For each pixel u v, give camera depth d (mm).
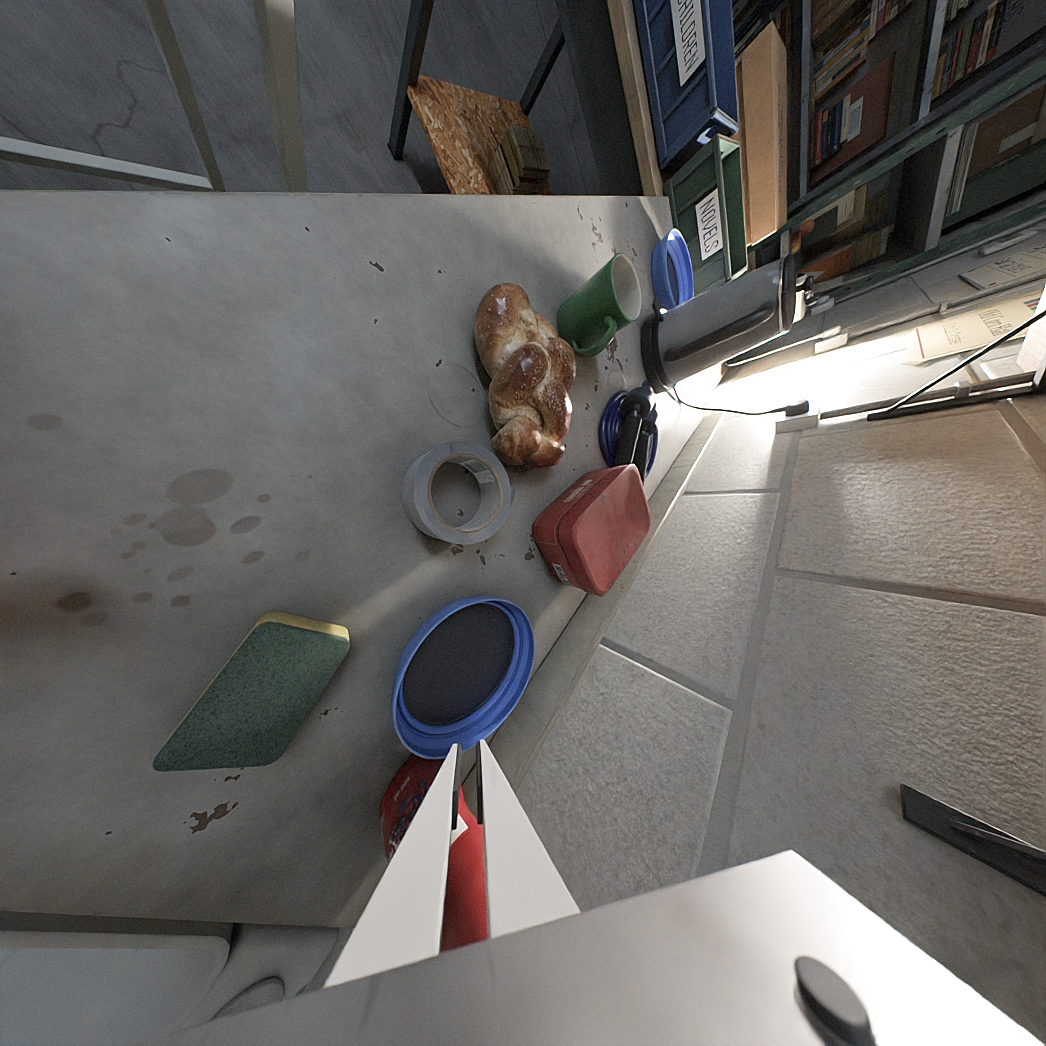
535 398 284
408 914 54
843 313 1062
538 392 281
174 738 147
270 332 186
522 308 276
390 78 976
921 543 308
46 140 565
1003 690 206
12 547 130
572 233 387
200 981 212
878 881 172
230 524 178
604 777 277
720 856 207
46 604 137
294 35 243
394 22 975
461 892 169
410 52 768
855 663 256
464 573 298
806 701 252
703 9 483
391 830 220
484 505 297
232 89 730
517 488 343
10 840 134
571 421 408
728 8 568
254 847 195
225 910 186
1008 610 237
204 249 165
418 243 248
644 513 420
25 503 132
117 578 151
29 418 132
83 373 140
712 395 1032
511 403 270
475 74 1192
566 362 299
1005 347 494
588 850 242
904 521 336
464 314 282
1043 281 599
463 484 292
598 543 337
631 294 348
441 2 1080
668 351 490
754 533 430
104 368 144
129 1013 216
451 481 282
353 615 229
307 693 186
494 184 1034
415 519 238
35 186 560
